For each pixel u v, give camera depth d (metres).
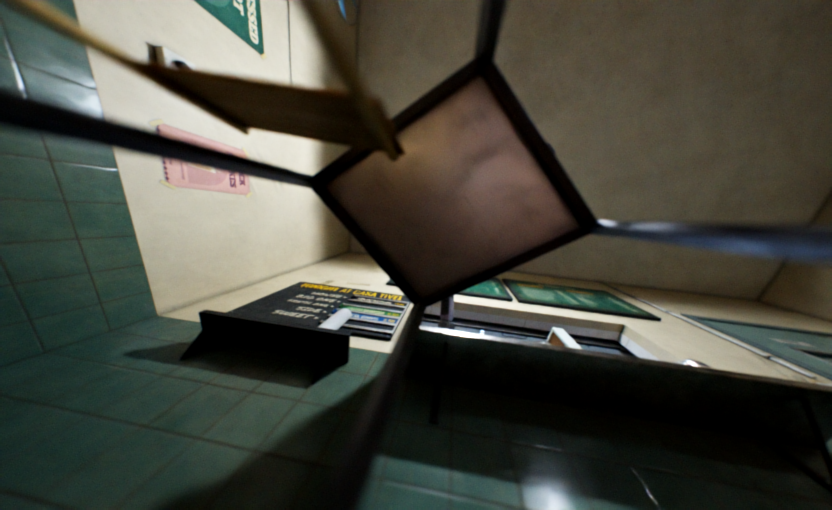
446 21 2.091
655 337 1.331
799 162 2.066
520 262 0.641
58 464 0.467
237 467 0.493
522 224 0.637
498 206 0.631
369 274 2.029
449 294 0.699
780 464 0.622
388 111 2.374
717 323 1.659
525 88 2.164
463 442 0.596
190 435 0.548
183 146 0.330
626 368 0.684
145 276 0.979
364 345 0.974
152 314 1.027
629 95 2.080
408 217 0.673
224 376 0.735
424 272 0.719
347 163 0.625
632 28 1.943
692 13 1.869
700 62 1.951
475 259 0.685
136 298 0.963
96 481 0.447
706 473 0.579
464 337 0.724
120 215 0.873
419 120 0.593
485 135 0.584
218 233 1.251
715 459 0.618
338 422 0.617
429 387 0.774
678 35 1.919
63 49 0.692
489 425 0.653
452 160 0.611
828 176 2.069
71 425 0.544
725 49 1.908
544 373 0.726
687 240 0.340
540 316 1.535
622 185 2.300
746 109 2.004
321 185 0.657
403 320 1.233
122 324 0.935
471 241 0.670
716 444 0.665
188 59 0.988
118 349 0.808
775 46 1.864
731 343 1.351
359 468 0.248
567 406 0.751
